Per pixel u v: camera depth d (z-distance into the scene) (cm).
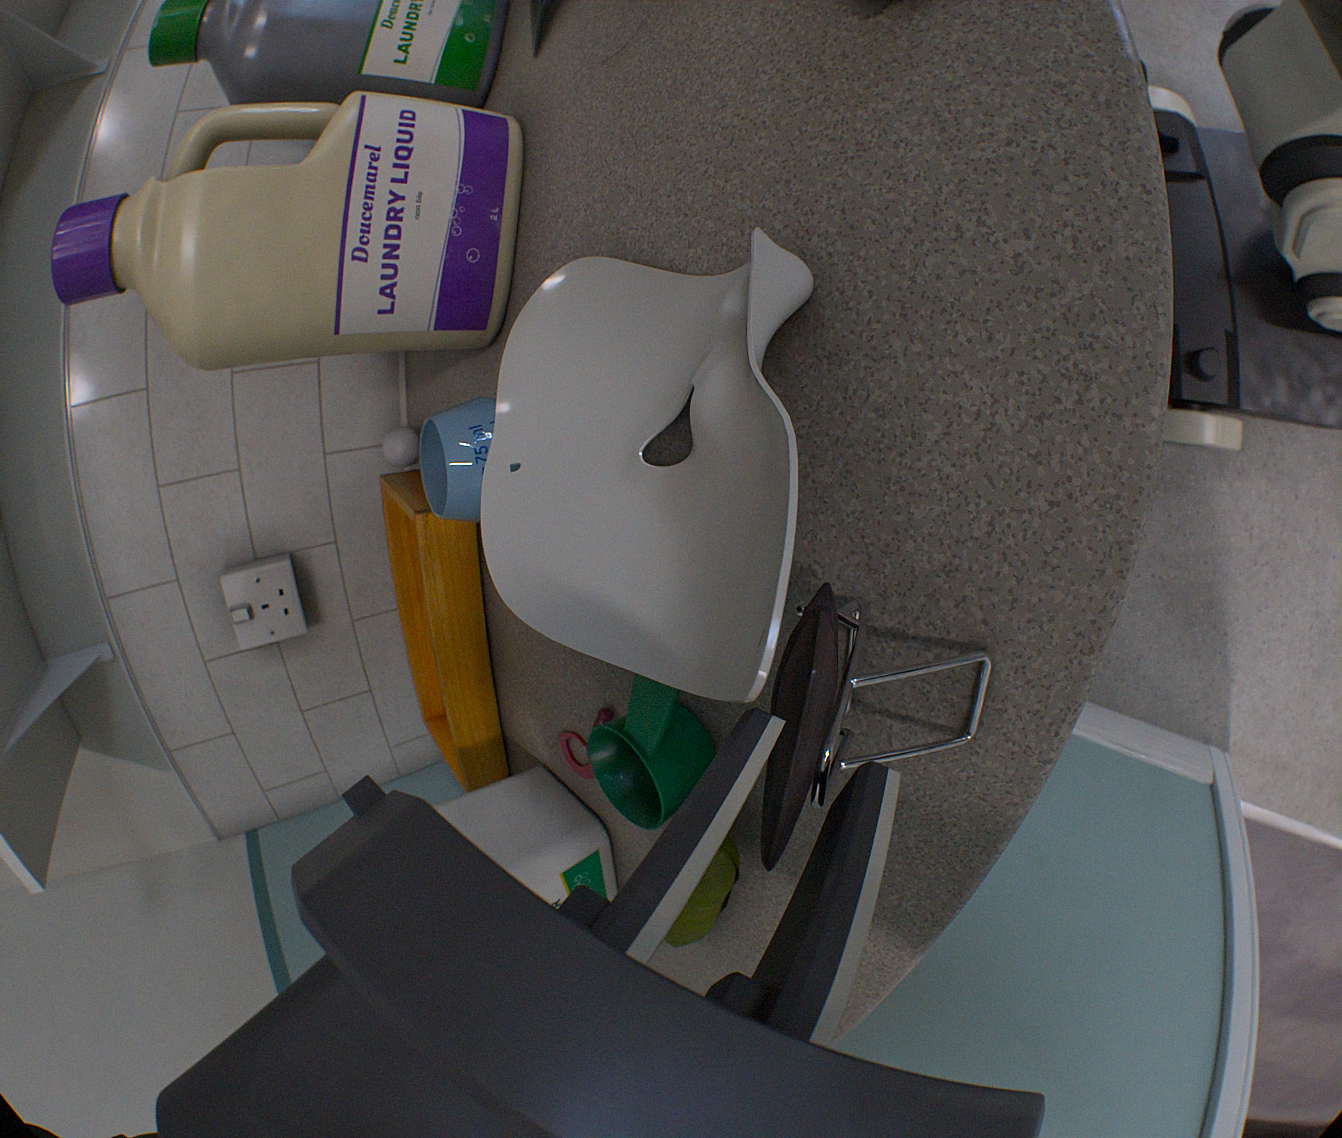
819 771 9.3
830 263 12.7
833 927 5.5
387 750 56.0
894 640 13.9
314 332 19.6
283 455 40.0
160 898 25.1
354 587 49.3
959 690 12.5
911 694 13.7
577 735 31.0
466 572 36.2
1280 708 39.1
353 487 46.8
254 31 10.9
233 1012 18.6
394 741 56.6
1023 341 9.5
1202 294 35.4
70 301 9.1
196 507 33.7
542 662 32.6
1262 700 42.8
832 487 14.5
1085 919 33.5
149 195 9.7
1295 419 29.6
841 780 16.2
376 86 19.9
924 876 13.9
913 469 12.5
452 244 22.3
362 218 18.2
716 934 24.8
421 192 19.7
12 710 12.4
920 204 10.3
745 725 9.3
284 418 39.1
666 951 30.8
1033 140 7.4
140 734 30.3
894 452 12.8
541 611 16.1
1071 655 9.9
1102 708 70.4
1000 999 28.1
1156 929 27.3
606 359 18.9
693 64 13.7
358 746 52.6
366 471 47.5
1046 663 10.4
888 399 12.6
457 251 22.7
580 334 19.2
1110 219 6.8
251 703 41.2
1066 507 9.6
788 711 10.2
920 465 12.3
